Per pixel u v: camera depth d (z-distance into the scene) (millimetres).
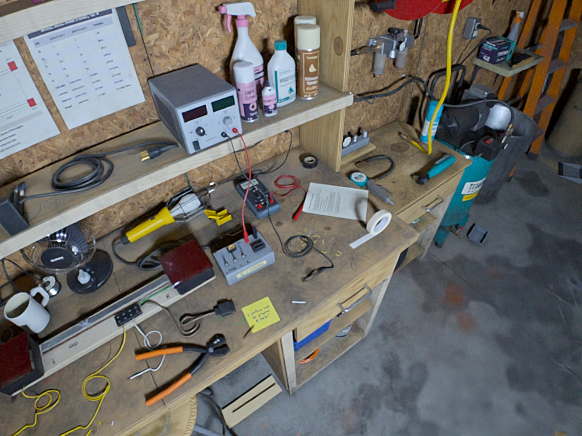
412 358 1544
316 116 900
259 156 1216
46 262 696
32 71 619
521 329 1606
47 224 604
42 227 600
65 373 681
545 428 1247
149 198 1027
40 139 711
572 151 2620
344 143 1341
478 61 1712
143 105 835
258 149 1192
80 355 707
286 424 1354
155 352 711
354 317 1282
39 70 624
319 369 1427
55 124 715
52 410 618
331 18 833
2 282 849
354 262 898
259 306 810
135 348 733
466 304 1737
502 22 1696
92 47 668
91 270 852
